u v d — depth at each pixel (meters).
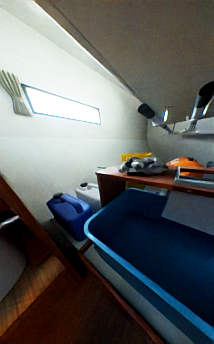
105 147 1.022
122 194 0.440
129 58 0.219
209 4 0.140
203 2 0.138
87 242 0.376
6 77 0.442
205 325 0.115
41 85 0.558
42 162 0.616
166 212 0.229
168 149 1.609
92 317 0.322
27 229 0.313
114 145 1.129
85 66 0.707
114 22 0.154
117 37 0.176
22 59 0.483
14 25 0.441
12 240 0.247
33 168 0.581
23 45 0.474
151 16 0.149
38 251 0.243
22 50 0.475
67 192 0.676
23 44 0.473
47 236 0.204
